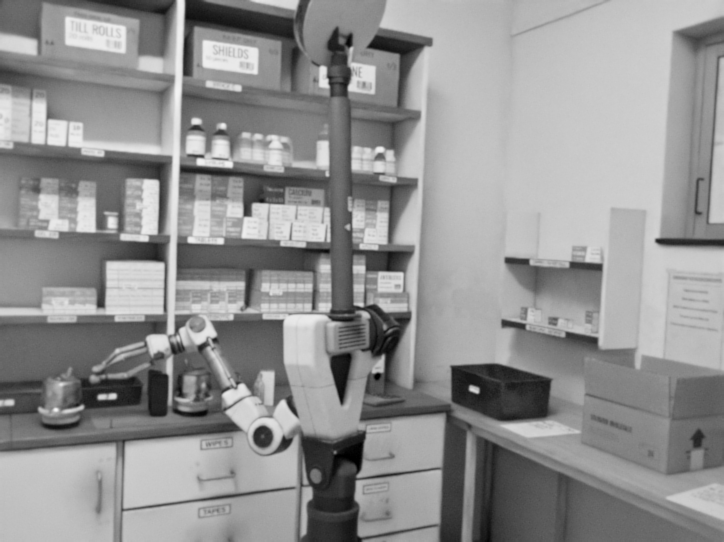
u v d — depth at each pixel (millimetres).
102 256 2235
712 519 1514
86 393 2066
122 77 2092
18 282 2130
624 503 2384
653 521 2278
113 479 1880
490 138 2939
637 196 2358
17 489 1774
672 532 2213
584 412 2028
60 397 1840
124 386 2112
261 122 2448
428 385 2766
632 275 2311
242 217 2255
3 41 2072
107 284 2075
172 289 2145
